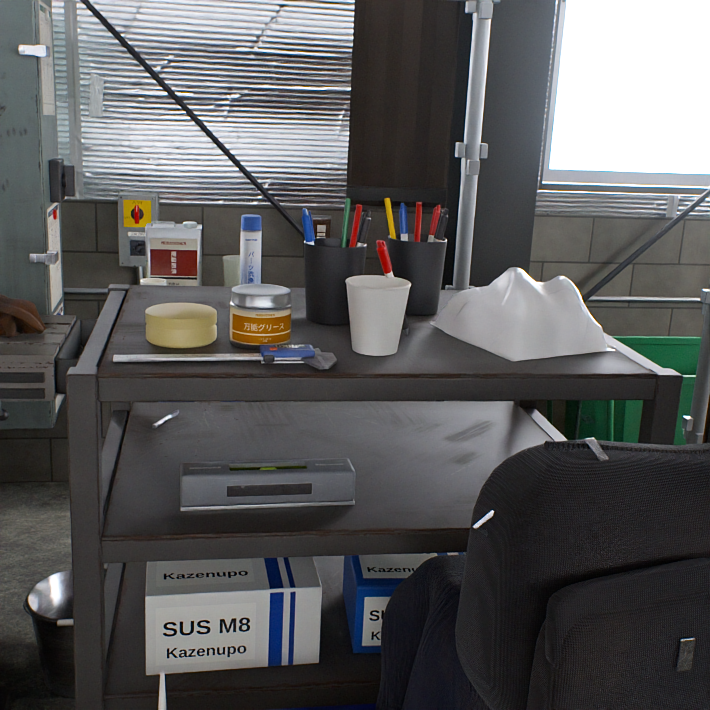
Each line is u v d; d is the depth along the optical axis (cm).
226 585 113.4
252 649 114.6
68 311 384.6
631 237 412.7
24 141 266.4
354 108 389.0
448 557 98.0
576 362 112.1
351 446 134.0
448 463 129.5
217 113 372.7
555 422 431.1
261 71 371.0
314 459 116.9
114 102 365.9
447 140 398.2
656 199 409.7
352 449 132.9
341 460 117.0
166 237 314.9
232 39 366.2
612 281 416.8
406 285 112.5
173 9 360.3
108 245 380.0
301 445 133.5
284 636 115.0
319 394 103.0
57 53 358.3
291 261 392.8
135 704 109.7
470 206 283.1
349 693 113.7
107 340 113.8
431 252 129.5
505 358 111.8
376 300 108.0
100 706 108.9
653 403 109.6
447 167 401.9
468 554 71.5
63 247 377.5
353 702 114.1
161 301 133.3
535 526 64.9
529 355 112.0
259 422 141.9
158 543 104.8
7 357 222.2
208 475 110.7
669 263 418.6
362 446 134.2
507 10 342.4
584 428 379.4
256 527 107.8
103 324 120.5
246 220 301.6
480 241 363.9
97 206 375.3
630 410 340.7
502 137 354.4
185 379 100.3
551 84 394.7
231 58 368.0
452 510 114.8
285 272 393.7
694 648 65.4
